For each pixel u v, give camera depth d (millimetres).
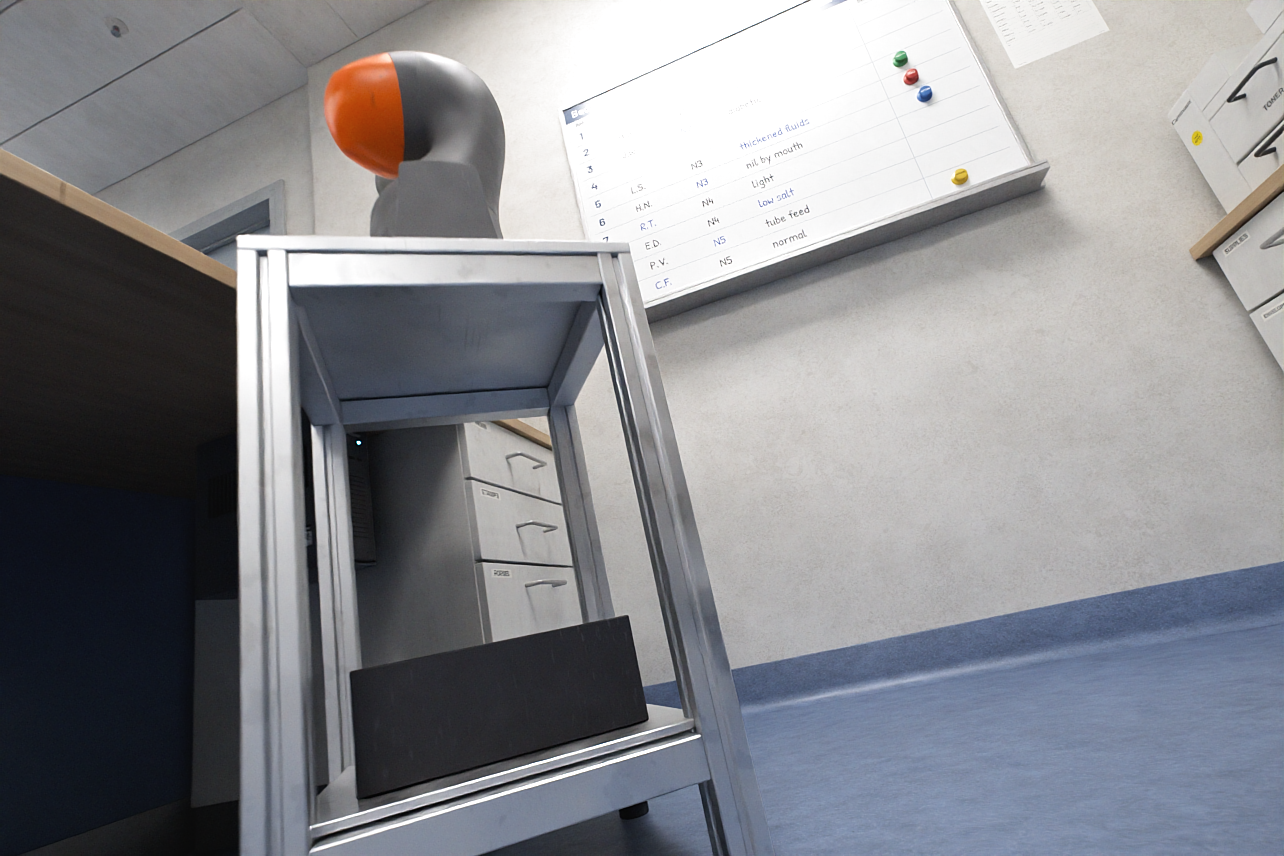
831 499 1387
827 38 1653
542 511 1408
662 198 1700
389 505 1189
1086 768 615
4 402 851
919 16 1582
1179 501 1180
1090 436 1253
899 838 549
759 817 495
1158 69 1379
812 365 1473
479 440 1219
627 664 576
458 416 900
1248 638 1015
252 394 493
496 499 1216
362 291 567
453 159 773
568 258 638
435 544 1136
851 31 1635
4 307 675
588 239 1741
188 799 1189
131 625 1180
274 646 442
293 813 406
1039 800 564
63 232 593
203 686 1230
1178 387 1224
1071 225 1359
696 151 1701
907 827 568
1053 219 1375
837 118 1588
